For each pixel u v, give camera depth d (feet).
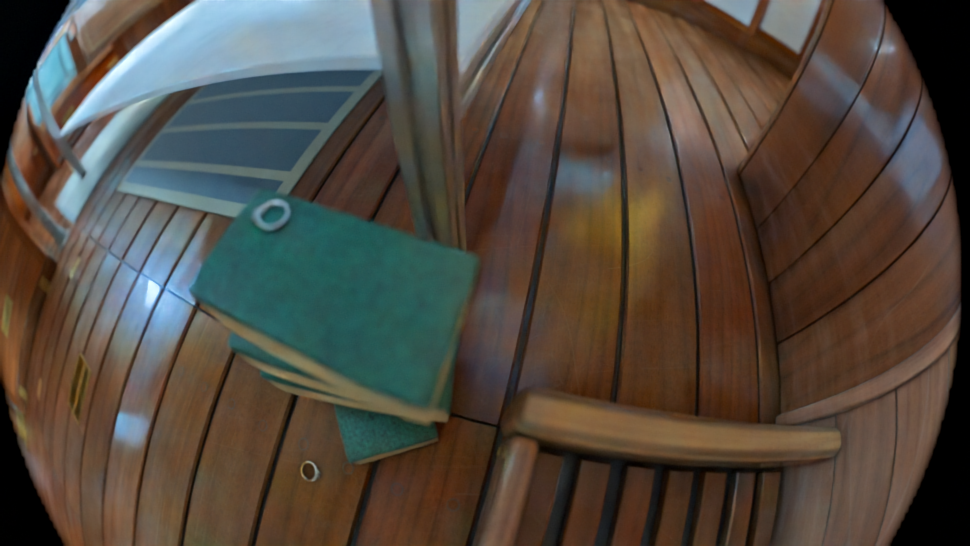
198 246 1.285
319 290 0.479
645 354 1.066
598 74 1.969
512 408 0.647
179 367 0.995
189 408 0.922
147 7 2.215
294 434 0.925
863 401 0.467
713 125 1.786
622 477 0.792
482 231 1.301
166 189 1.496
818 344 0.778
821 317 0.792
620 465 0.829
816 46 0.691
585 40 2.282
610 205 1.379
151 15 2.492
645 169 1.505
